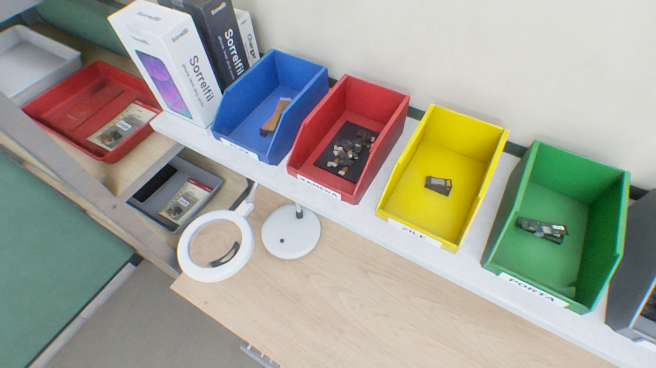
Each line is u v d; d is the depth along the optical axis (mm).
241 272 880
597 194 419
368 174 428
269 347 775
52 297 1503
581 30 337
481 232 421
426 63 457
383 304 824
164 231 989
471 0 370
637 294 327
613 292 364
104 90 837
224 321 811
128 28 404
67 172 551
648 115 363
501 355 754
